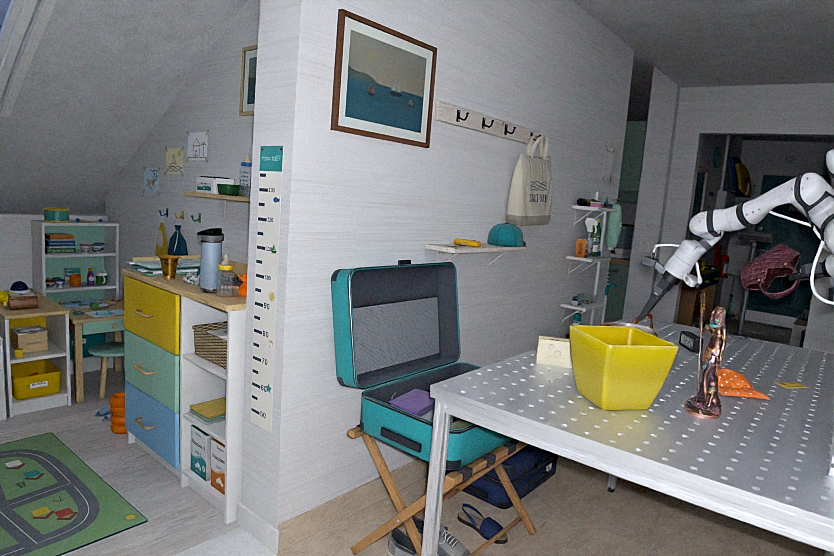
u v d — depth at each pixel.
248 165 2.460
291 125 1.768
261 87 1.861
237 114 2.659
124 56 2.611
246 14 2.570
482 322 2.826
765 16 2.954
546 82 2.958
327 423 2.082
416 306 2.295
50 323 3.152
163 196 3.201
